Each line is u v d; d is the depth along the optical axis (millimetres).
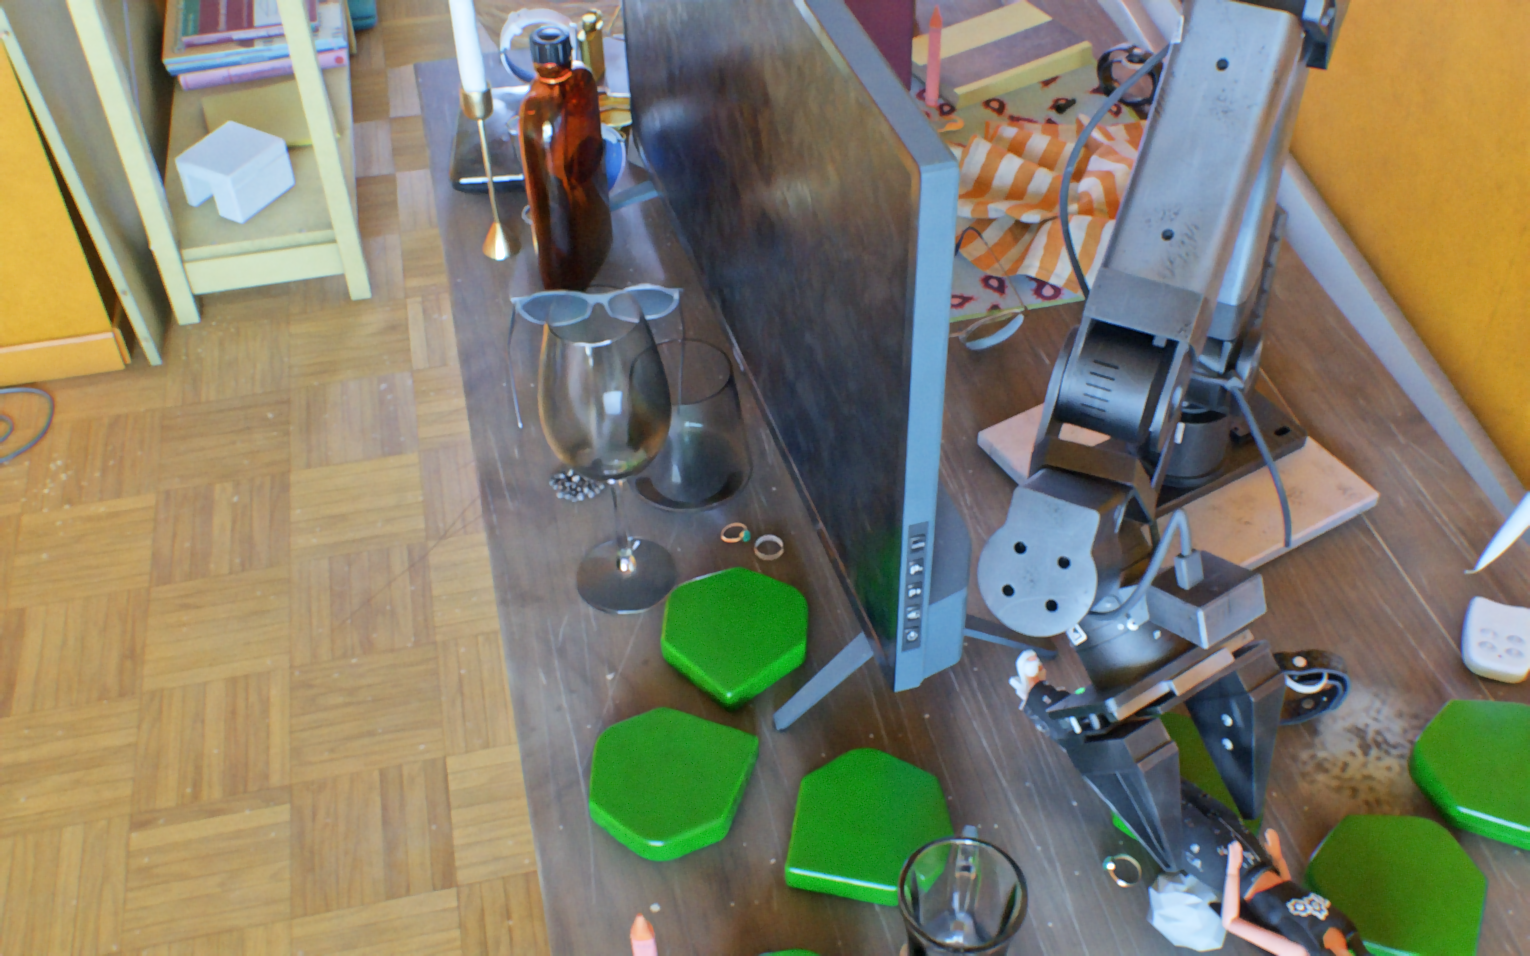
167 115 2856
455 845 1855
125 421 2382
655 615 1092
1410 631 1072
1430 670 1048
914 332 785
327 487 2276
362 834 1867
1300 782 988
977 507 1160
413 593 2131
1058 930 919
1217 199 837
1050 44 1584
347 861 1842
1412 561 1116
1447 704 1002
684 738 993
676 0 1127
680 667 1047
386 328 2528
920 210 736
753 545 1137
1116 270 849
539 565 1126
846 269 873
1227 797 956
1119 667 862
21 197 2247
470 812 1886
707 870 950
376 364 2466
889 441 869
